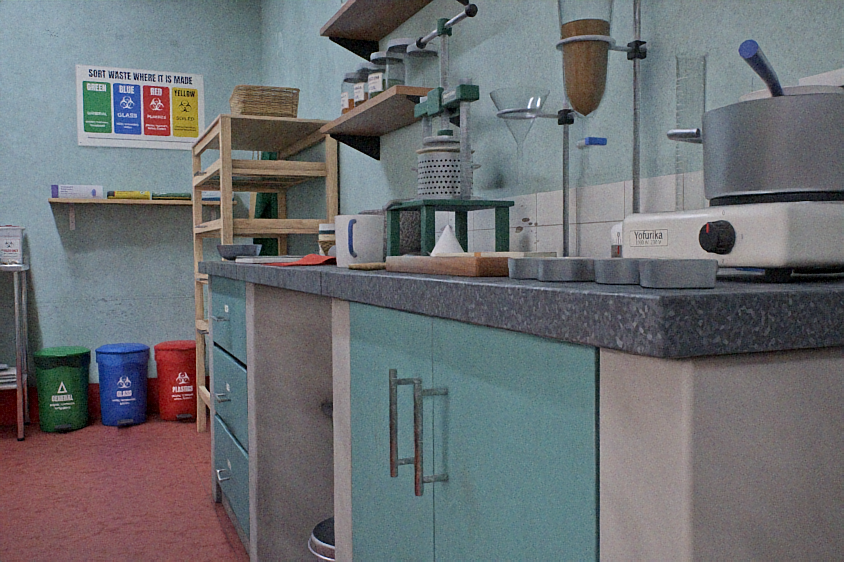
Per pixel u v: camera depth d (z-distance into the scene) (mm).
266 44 4207
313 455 2002
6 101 3847
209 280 2658
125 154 4065
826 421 559
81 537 2341
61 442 3521
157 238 4139
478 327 786
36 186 3909
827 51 1006
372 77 2180
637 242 786
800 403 549
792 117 691
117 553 2213
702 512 518
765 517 540
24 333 3873
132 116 4068
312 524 2007
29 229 3904
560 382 649
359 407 1154
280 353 1960
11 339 3889
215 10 4217
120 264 4073
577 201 1517
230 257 2571
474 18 1923
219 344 2473
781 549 546
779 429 542
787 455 546
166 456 3259
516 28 1735
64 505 2640
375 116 2188
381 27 2400
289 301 1965
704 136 776
